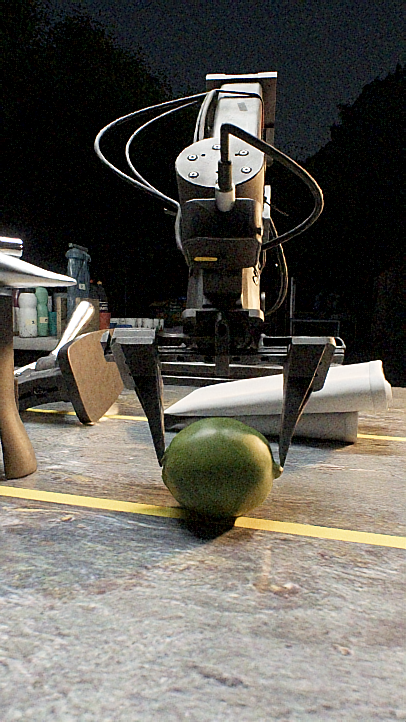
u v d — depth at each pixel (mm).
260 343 328
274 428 466
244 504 261
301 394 293
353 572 225
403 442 467
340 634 181
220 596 204
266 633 181
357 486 341
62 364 485
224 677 158
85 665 162
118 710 144
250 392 472
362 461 402
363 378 430
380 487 340
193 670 161
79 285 1878
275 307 709
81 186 14141
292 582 216
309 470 375
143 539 254
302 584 214
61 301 1860
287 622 187
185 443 267
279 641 176
